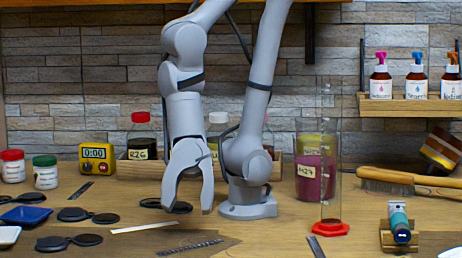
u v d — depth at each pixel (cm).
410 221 161.9
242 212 173.5
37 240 159.9
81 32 210.3
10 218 173.1
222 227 169.7
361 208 178.7
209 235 165.7
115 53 210.8
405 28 203.3
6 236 164.5
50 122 216.1
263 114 173.3
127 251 158.3
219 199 186.1
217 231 167.7
